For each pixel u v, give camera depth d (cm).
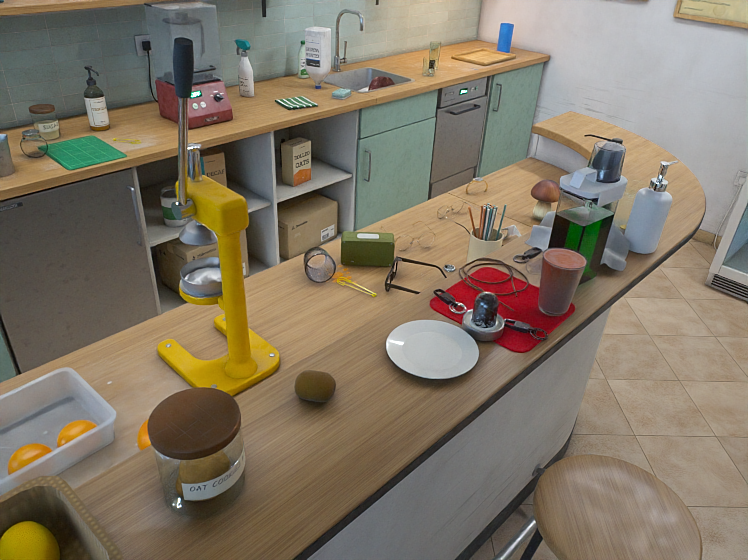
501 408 156.2
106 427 112.7
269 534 78.6
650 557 112.5
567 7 388.4
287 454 89.9
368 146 317.6
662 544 114.9
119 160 221.8
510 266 138.0
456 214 195.0
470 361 107.6
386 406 99.2
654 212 140.3
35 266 217.2
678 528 118.0
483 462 163.5
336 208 334.0
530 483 207.0
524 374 109.6
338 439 92.7
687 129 363.9
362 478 86.7
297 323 142.2
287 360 130.9
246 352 121.0
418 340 113.0
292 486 85.1
